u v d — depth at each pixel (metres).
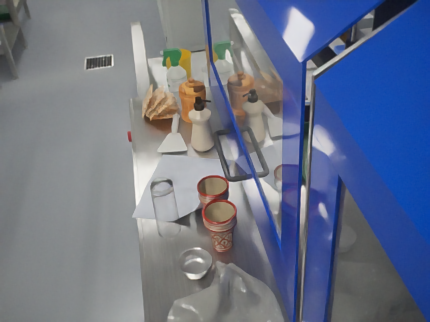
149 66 2.552
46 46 4.792
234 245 1.231
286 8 0.755
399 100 0.499
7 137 3.571
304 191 1.370
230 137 1.473
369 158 0.480
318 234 0.707
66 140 3.488
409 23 0.556
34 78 4.276
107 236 2.718
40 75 4.313
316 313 0.792
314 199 0.698
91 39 4.850
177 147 1.557
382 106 0.509
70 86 4.115
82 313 2.332
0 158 3.371
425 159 0.439
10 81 4.263
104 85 4.088
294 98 0.716
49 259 2.614
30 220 2.863
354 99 0.542
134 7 5.458
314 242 0.735
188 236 1.266
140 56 2.140
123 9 5.433
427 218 0.405
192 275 1.128
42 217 2.876
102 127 3.588
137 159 1.540
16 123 3.714
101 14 5.360
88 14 5.388
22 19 5.407
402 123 0.479
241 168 1.353
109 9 5.463
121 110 3.756
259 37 0.876
